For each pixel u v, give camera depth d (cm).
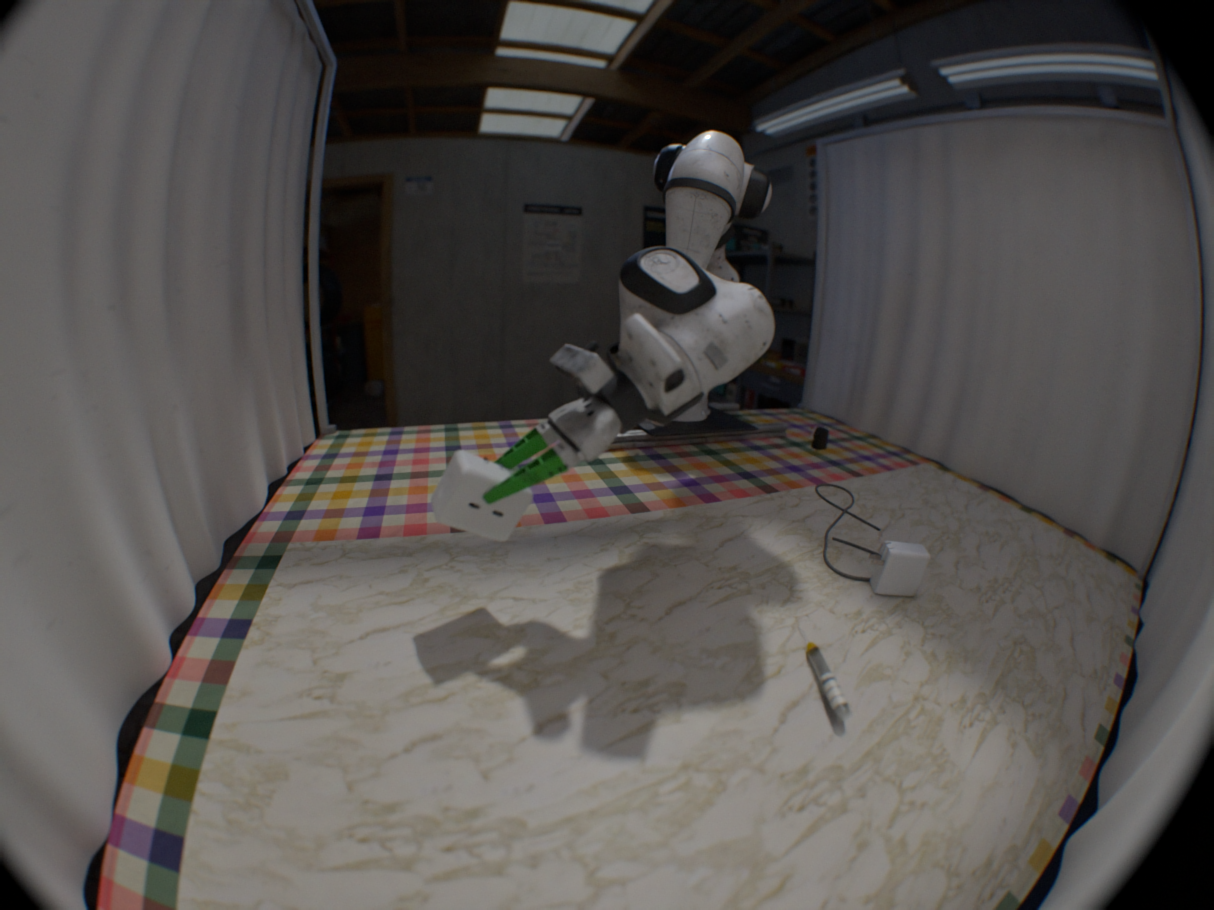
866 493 73.5
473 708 31.6
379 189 554.8
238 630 35.0
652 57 255.5
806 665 35.4
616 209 310.3
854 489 75.4
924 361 93.5
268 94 47.4
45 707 9.3
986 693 25.5
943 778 19.1
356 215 563.7
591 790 24.7
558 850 19.9
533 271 310.5
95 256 20.1
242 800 18.0
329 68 68.3
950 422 87.3
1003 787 15.1
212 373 46.8
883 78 118.7
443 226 282.6
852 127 201.1
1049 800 10.6
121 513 26.6
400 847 18.6
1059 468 55.5
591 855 19.6
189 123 29.6
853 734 26.5
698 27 207.0
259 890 11.8
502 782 25.0
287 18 41.7
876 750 24.3
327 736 26.2
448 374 318.5
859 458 92.9
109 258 21.9
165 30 16.1
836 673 33.7
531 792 24.4
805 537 59.0
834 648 37.0
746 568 52.1
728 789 23.9
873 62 162.0
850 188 105.5
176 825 13.1
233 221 47.7
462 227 286.5
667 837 20.7
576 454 38.4
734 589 48.0
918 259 88.2
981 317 73.3
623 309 49.0
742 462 88.7
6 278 9.4
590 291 326.8
